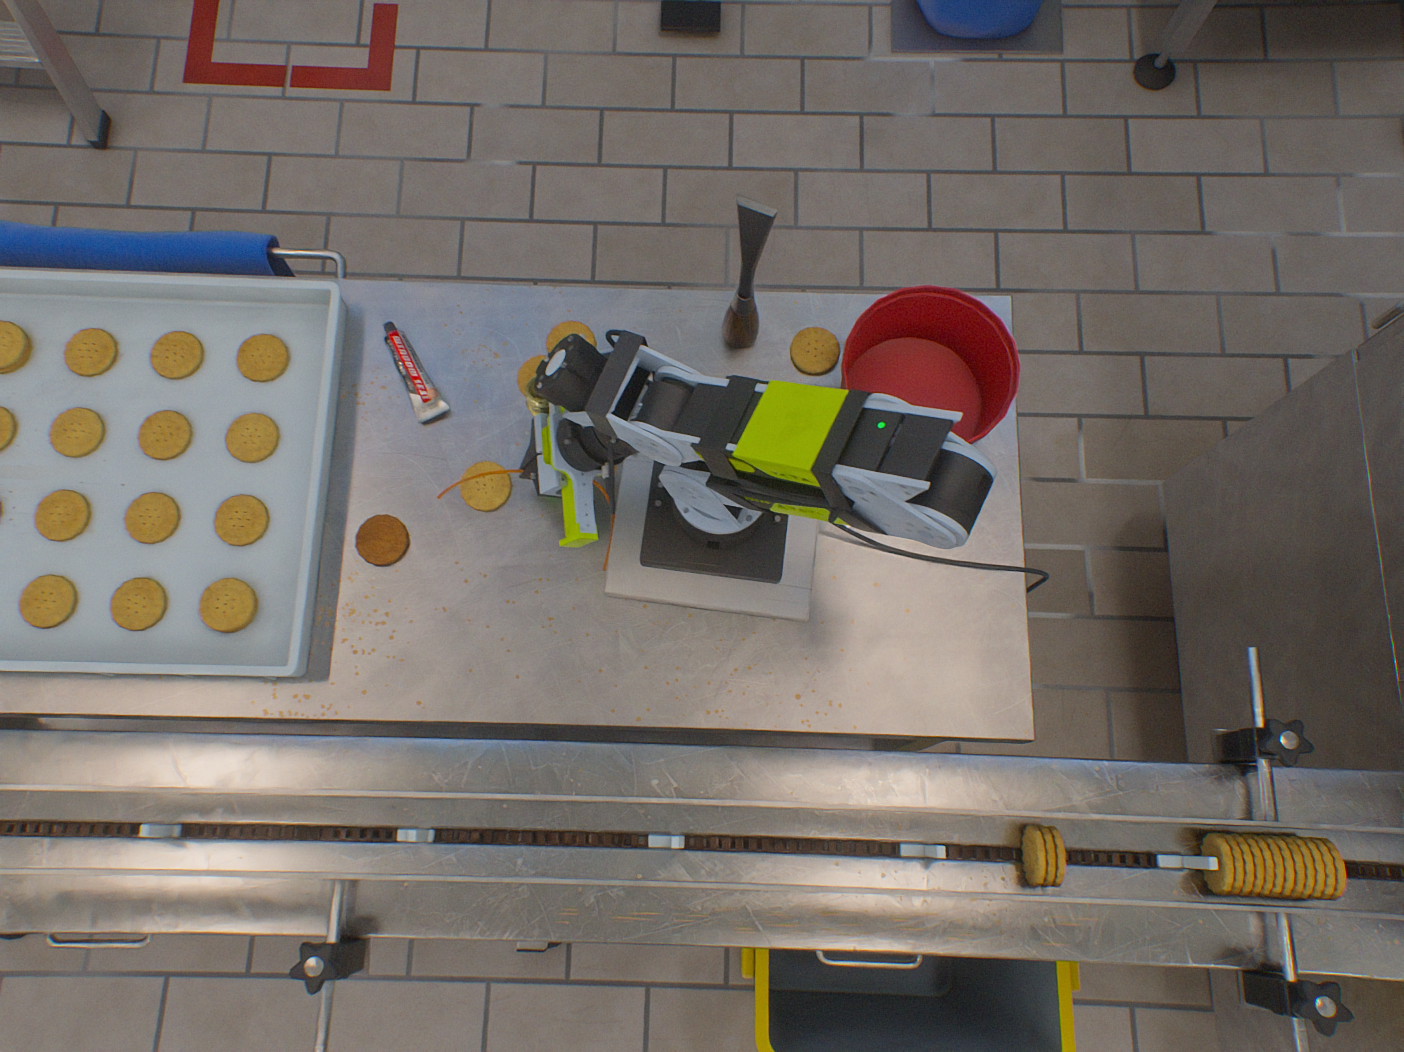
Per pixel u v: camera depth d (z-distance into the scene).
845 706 1.147
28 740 1.143
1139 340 2.219
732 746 1.138
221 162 2.329
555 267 2.267
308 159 2.330
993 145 2.331
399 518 1.200
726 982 1.921
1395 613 1.337
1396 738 1.332
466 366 1.245
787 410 0.884
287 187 2.314
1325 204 2.290
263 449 1.208
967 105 2.355
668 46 2.396
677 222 2.291
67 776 1.134
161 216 2.297
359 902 1.101
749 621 1.170
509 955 1.934
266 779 1.131
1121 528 2.121
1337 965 1.084
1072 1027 1.440
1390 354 1.361
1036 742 2.021
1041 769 1.130
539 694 1.151
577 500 1.085
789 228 2.286
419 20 2.414
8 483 1.207
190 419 1.225
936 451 0.793
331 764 1.135
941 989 1.911
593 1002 1.914
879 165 2.321
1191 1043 1.896
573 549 1.191
